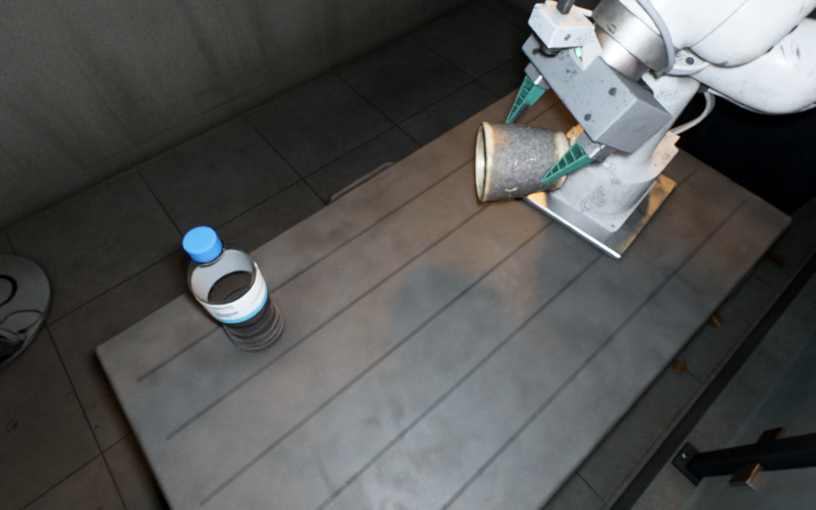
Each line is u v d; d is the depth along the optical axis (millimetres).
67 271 1187
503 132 423
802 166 848
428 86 1615
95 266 1196
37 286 1145
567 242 583
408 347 504
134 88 1228
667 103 450
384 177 641
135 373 485
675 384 1040
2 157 1129
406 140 1465
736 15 297
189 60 1276
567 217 592
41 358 1059
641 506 819
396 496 424
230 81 1408
